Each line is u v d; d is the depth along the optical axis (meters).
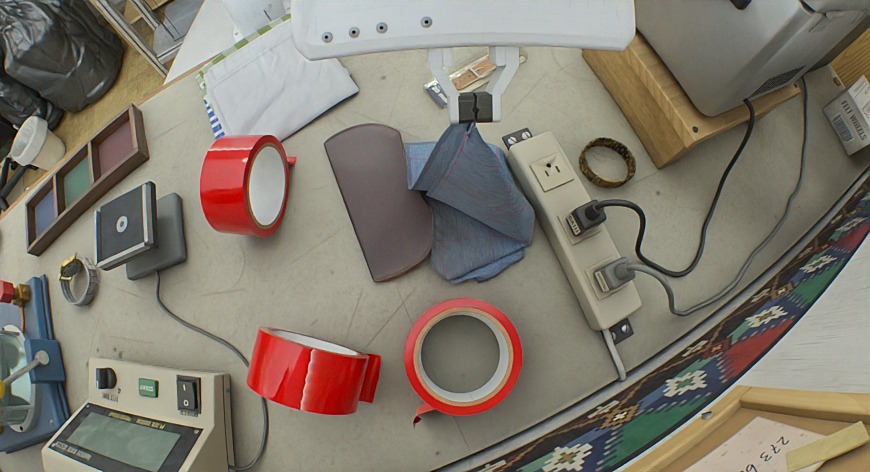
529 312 0.365
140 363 0.335
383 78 0.433
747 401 0.151
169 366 0.345
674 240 0.379
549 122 0.415
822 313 0.188
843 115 0.387
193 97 0.439
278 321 0.367
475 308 0.320
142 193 0.335
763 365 0.194
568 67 0.434
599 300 0.333
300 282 0.376
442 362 0.356
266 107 0.413
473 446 0.335
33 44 0.958
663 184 0.395
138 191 0.335
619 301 0.334
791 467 0.086
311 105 0.413
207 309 0.371
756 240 0.377
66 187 0.408
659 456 0.157
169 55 1.396
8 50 0.903
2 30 0.826
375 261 0.372
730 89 0.259
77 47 1.192
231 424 0.341
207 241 0.389
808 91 0.438
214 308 0.371
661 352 0.361
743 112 0.320
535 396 0.345
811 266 0.280
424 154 0.395
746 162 0.402
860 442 0.065
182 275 0.380
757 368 0.196
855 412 0.079
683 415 0.208
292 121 0.411
